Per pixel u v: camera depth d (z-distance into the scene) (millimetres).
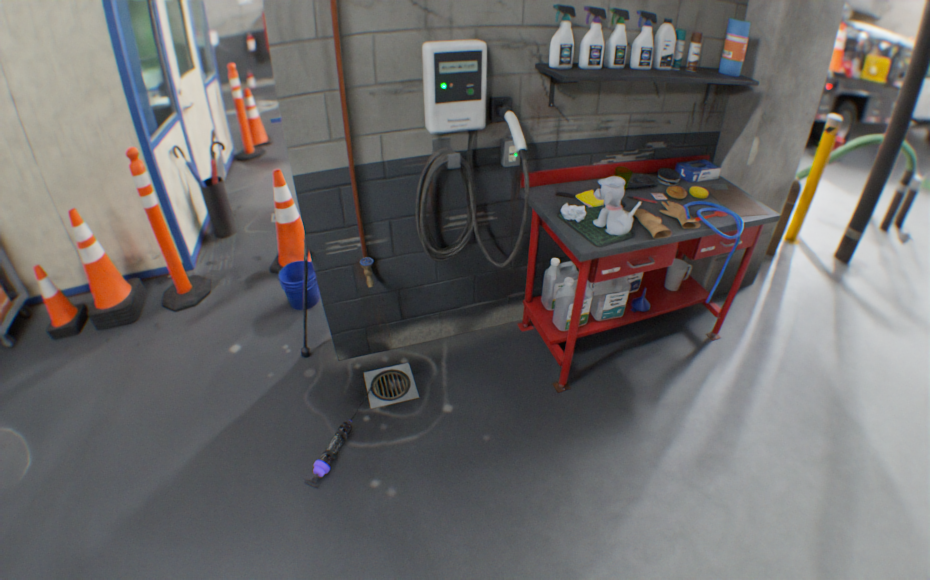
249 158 4753
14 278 2366
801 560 1461
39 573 1245
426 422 2106
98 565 1352
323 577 1486
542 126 1993
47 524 1432
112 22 1949
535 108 1928
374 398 2212
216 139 4178
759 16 1870
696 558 1537
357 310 2253
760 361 2400
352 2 1434
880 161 2708
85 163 2331
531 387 2288
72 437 1833
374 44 1552
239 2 6930
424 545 1621
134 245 2779
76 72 2010
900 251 3459
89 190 2435
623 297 2318
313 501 1745
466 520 1713
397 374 2351
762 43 1909
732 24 1820
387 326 2381
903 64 5293
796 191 2927
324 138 1701
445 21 1584
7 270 2309
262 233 3473
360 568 1528
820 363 2363
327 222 1919
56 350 2318
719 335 2584
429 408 2173
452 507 1759
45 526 1422
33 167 2176
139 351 2377
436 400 2214
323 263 2030
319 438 2005
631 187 2183
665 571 1507
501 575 1528
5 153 2035
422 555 1587
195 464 1826
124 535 1487
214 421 2032
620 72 1734
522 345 2529
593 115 2041
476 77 1659
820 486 1727
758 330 2613
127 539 1476
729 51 1893
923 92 6175
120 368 2254
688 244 2022
